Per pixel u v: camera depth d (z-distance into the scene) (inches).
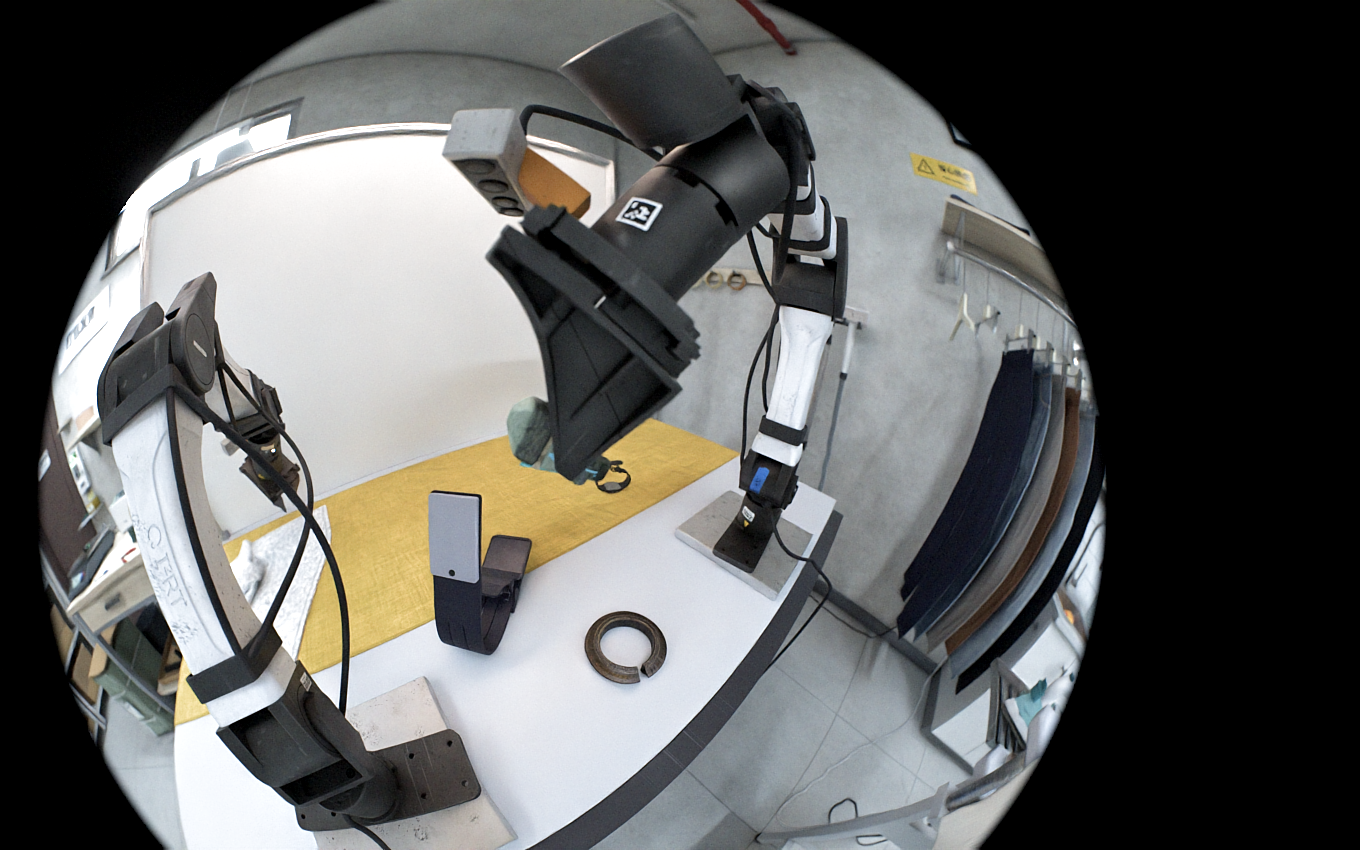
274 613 4.81
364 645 12.19
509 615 14.17
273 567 15.64
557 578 16.43
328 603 14.04
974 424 18.06
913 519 31.38
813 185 3.98
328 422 22.45
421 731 8.71
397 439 27.69
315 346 18.72
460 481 25.34
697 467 26.77
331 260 15.81
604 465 7.08
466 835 5.70
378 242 17.47
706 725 9.50
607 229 3.84
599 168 23.73
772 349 45.45
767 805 22.33
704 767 29.18
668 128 2.20
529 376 33.79
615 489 23.14
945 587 17.11
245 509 19.27
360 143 10.25
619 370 4.85
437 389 28.04
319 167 9.63
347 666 6.58
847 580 45.11
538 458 6.72
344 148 9.72
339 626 12.88
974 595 13.88
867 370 32.18
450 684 11.16
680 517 20.71
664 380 4.69
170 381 2.39
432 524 10.52
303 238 13.03
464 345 27.55
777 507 15.66
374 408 24.85
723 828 21.32
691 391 64.86
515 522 20.53
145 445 2.19
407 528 20.02
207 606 3.26
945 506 23.73
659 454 29.00
